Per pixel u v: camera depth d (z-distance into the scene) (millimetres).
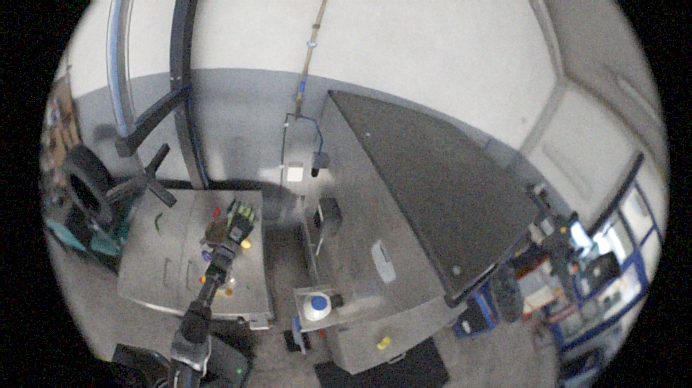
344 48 774
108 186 341
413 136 719
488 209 480
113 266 428
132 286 289
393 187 407
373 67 893
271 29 593
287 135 1020
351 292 602
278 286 1289
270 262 1427
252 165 1068
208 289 320
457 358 1017
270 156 1075
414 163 531
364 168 536
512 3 617
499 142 1938
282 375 712
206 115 735
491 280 1186
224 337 717
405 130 743
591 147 1076
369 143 534
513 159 2563
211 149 875
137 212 550
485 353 1027
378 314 439
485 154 1033
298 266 1498
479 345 1123
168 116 616
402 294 358
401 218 382
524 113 1704
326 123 903
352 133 615
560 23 548
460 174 598
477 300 1163
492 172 793
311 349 960
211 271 365
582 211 1233
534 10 614
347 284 636
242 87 732
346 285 645
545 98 1659
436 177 512
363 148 534
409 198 393
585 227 1132
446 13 713
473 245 336
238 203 531
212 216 819
